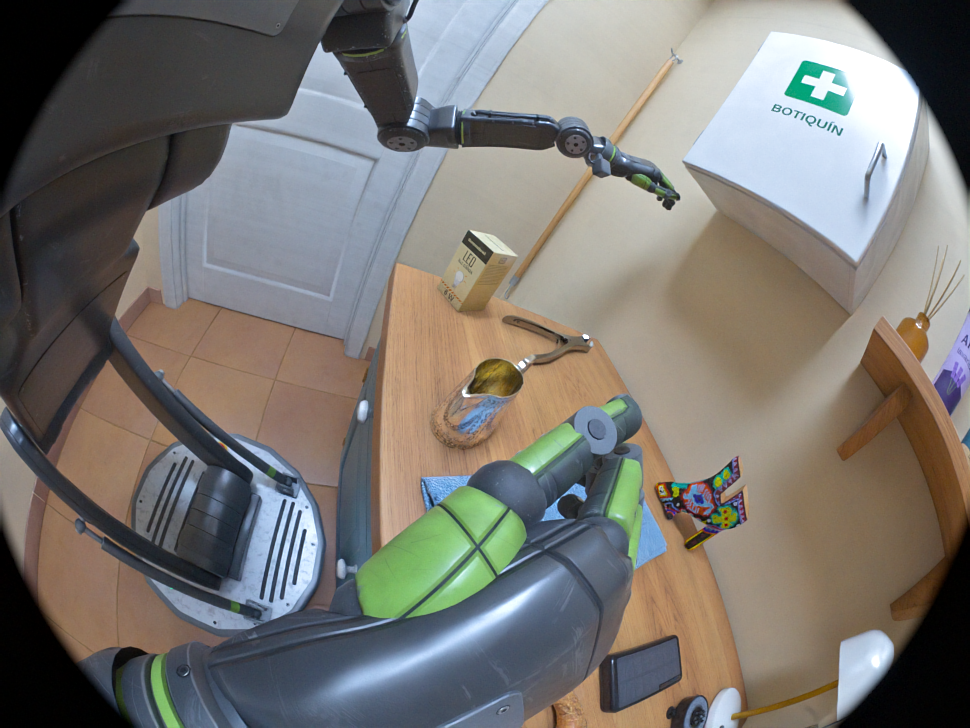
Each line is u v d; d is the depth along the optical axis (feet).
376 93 0.942
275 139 2.229
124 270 0.465
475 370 0.942
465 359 1.281
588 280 2.625
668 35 1.609
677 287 1.792
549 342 1.810
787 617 0.563
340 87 2.042
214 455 1.387
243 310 3.615
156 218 2.006
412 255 3.402
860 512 0.481
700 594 0.896
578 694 0.456
